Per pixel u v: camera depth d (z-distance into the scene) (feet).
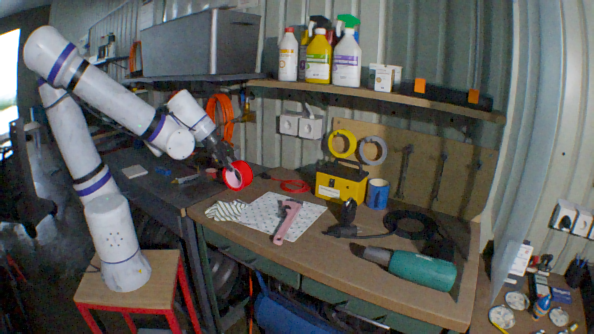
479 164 2.825
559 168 2.335
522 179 2.665
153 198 3.664
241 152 4.998
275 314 3.921
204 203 3.319
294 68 3.311
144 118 2.461
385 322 2.082
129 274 2.543
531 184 2.606
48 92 1.949
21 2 10.052
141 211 4.938
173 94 5.046
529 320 1.968
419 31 2.869
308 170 4.323
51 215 7.392
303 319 3.746
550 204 2.493
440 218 3.184
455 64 2.770
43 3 13.612
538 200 2.613
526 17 2.066
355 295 2.187
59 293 4.481
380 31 3.136
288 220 2.958
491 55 2.492
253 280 5.977
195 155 5.126
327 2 3.360
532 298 2.190
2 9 8.158
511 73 2.420
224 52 3.504
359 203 3.410
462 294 1.984
